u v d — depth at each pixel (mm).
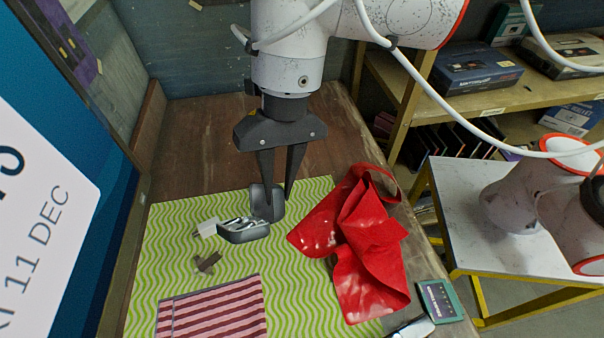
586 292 610
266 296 524
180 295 525
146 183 381
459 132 1080
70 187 239
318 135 343
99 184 279
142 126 734
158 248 591
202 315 501
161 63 865
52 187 220
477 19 978
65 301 215
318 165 752
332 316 501
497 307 1179
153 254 582
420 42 244
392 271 519
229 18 806
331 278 547
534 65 886
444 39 238
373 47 977
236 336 479
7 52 199
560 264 581
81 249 240
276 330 487
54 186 222
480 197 689
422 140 989
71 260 227
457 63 790
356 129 853
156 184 710
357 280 542
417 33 233
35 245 197
